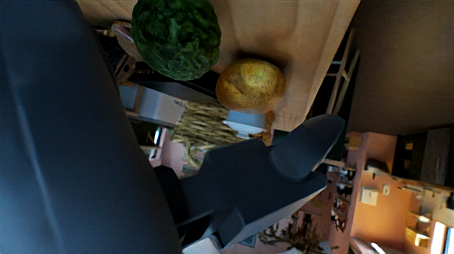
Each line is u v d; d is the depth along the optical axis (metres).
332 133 0.101
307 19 0.175
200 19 0.150
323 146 0.093
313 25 0.181
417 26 1.440
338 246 5.802
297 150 0.087
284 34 0.204
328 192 7.649
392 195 5.283
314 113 2.028
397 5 1.303
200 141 0.606
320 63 0.248
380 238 5.243
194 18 0.149
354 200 5.597
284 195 0.074
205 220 0.085
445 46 1.578
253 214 0.067
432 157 3.632
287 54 0.244
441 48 1.611
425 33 1.490
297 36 0.203
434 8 1.264
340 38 0.192
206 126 0.612
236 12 0.187
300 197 0.075
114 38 0.283
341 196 6.110
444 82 2.113
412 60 1.856
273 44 0.228
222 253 8.256
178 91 0.407
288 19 0.180
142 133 3.331
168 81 0.346
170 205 0.062
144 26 0.151
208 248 7.945
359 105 3.485
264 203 0.070
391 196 5.285
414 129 4.247
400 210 5.212
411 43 1.631
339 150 1.937
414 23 1.419
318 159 0.087
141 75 0.395
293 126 0.838
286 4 0.163
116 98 0.050
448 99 2.487
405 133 4.789
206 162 0.080
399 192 5.256
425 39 1.551
